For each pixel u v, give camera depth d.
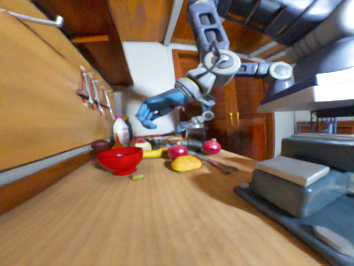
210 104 0.291
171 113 1.087
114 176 0.263
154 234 0.100
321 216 0.083
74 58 0.332
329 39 0.198
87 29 0.289
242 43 1.002
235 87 1.332
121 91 0.958
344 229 0.073
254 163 0.276
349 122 0.947
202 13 0.190
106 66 0.566
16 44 0.164
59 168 0.242
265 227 0.092
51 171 0.214
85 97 0.424
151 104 0.238
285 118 1.510
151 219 0.124
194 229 0.105
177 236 0.097
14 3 0.179
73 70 0.336
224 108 1.319
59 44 0.253
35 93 0.193
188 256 0.074
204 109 0.663
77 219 0.116
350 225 0.075
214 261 0.068
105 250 0.079
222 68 0.188
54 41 0.236
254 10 0.212
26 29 0.182
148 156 0.402
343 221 0.078
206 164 0.307
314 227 0.072
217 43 0.190
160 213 0.135
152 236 0.098
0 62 0.143
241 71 0.516
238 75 0.582
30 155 0.173
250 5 0.208
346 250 0.061
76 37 0.303
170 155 0.350
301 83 0.249
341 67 0.187
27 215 0.119
